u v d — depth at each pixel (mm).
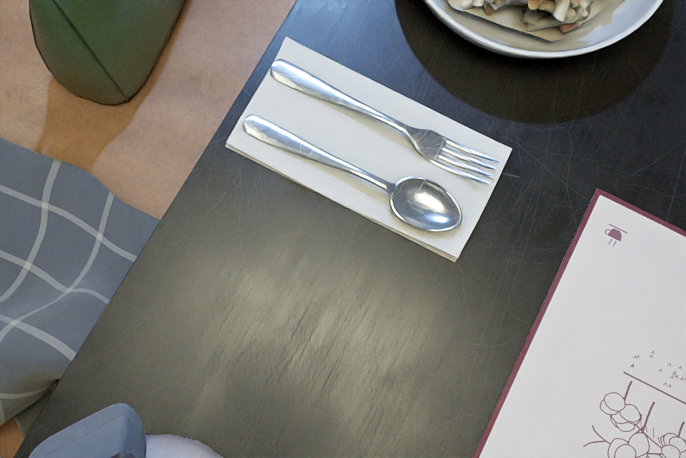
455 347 534
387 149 555
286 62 561
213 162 551
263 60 567
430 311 538
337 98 553
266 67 566
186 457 226
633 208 557
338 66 565
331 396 524
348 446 519
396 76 569
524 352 534
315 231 545
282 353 528
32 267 824
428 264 544
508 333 538
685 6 590
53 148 860
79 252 829
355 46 572
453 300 540
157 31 831
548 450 523
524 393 529
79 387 519
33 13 689
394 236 547
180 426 517
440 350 533
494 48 527
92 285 789
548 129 567
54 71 804
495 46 524
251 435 518
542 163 562
